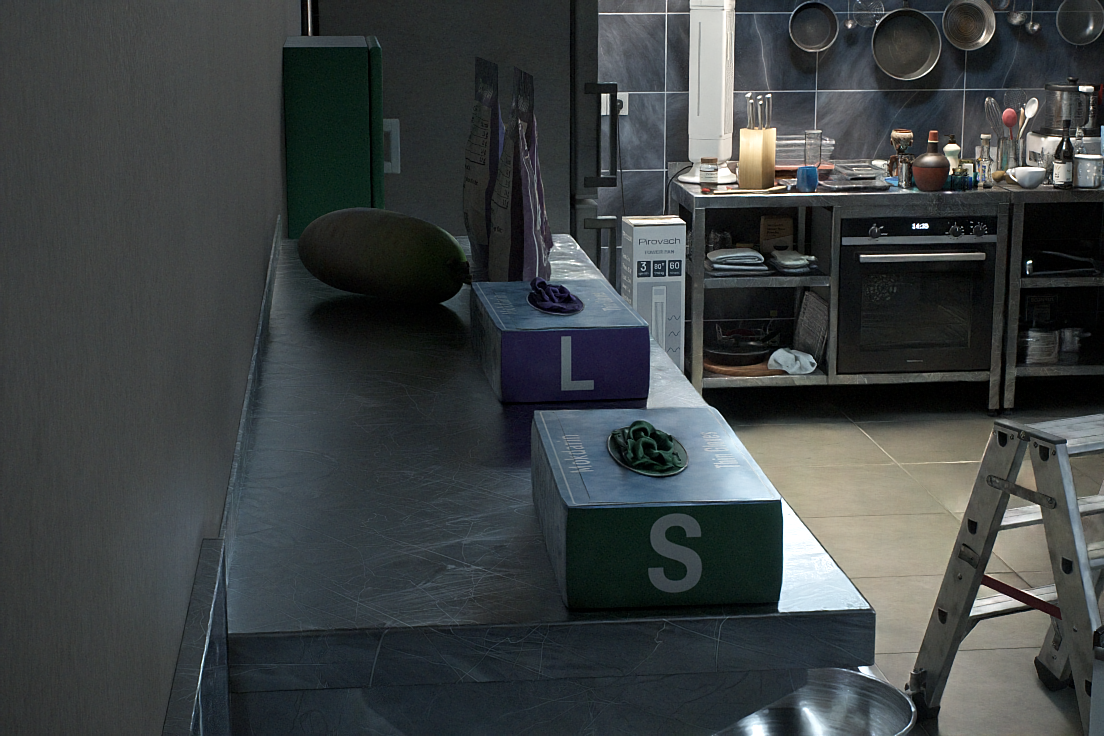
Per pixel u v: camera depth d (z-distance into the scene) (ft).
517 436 4.595
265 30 6.690
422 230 6.178
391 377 5.212
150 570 2.268
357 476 4.255
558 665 3.364
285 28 9.628
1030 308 26.058
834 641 3.412
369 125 9.373
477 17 15.089
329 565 3.652
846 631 3.411
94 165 1.832
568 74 15.261
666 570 3.403
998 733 14.818
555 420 3.970
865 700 7.326
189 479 2.880
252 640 3.293
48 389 1.508
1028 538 19.624
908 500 20.950
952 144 25.067
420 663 3.335
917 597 17.872
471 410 4.848
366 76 9.020
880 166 25.403
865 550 19.241
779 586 3.433
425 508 4.016
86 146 1.776
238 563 3.664
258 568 3.635
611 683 3.480
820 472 22.046
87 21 1.805
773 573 3.426
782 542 3.416
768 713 7.433
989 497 14.089
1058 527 13.447
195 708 2.439
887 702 7.235
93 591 1.749
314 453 4.445
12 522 1.329
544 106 15.292
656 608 3.417
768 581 3.428
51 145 1.556
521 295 5.352
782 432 23.828
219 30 3.935
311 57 8.974
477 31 15.111
